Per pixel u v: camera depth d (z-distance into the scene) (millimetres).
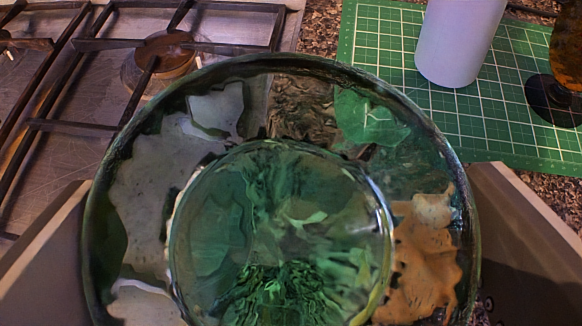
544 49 420
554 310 55
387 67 403
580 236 299
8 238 330
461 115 368
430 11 338
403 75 397
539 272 60
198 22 534
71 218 79
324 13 457
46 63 482
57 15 567
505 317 71
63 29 546
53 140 433
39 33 546
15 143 433
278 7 519
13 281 58
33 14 576
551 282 56
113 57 503
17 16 578
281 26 506
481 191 83
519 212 70
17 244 68
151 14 550
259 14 538
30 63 509
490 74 397
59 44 502
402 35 430
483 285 82
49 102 445
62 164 415
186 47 462
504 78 394
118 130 393
